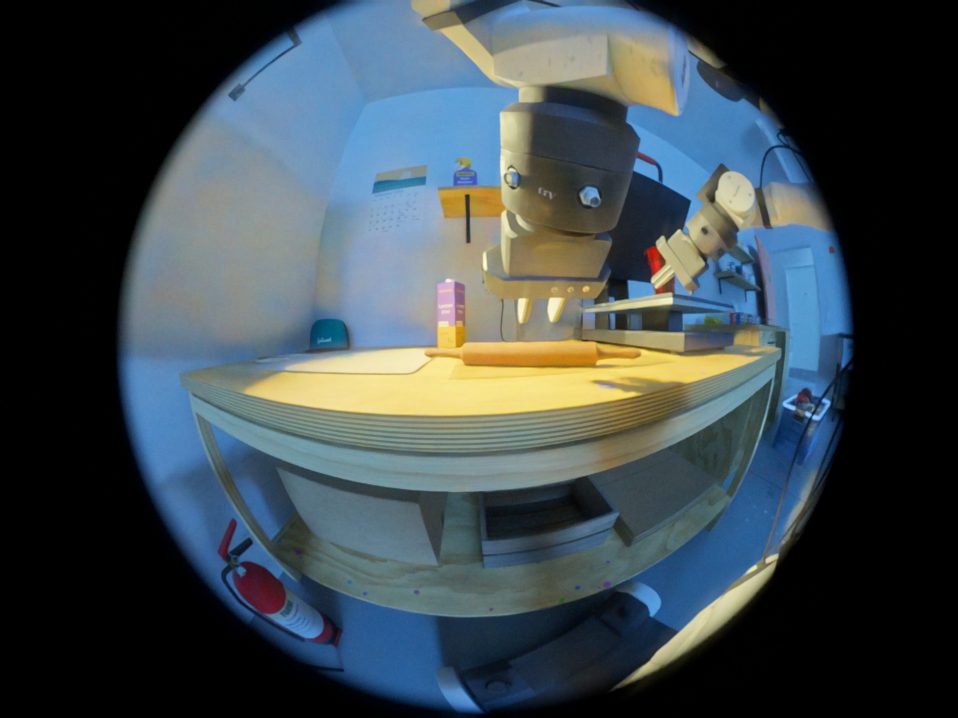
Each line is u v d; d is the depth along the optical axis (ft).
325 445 0.552
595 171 0.243
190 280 0.506
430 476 0.574
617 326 2.687
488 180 2.826
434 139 2.697
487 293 2.924
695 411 0.628
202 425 0.519
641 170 2.922
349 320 2.866
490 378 0.871
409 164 2.721
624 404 0.530
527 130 0.227
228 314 1.109
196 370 0.580
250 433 0.525
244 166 0.683
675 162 2.938
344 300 2.839
